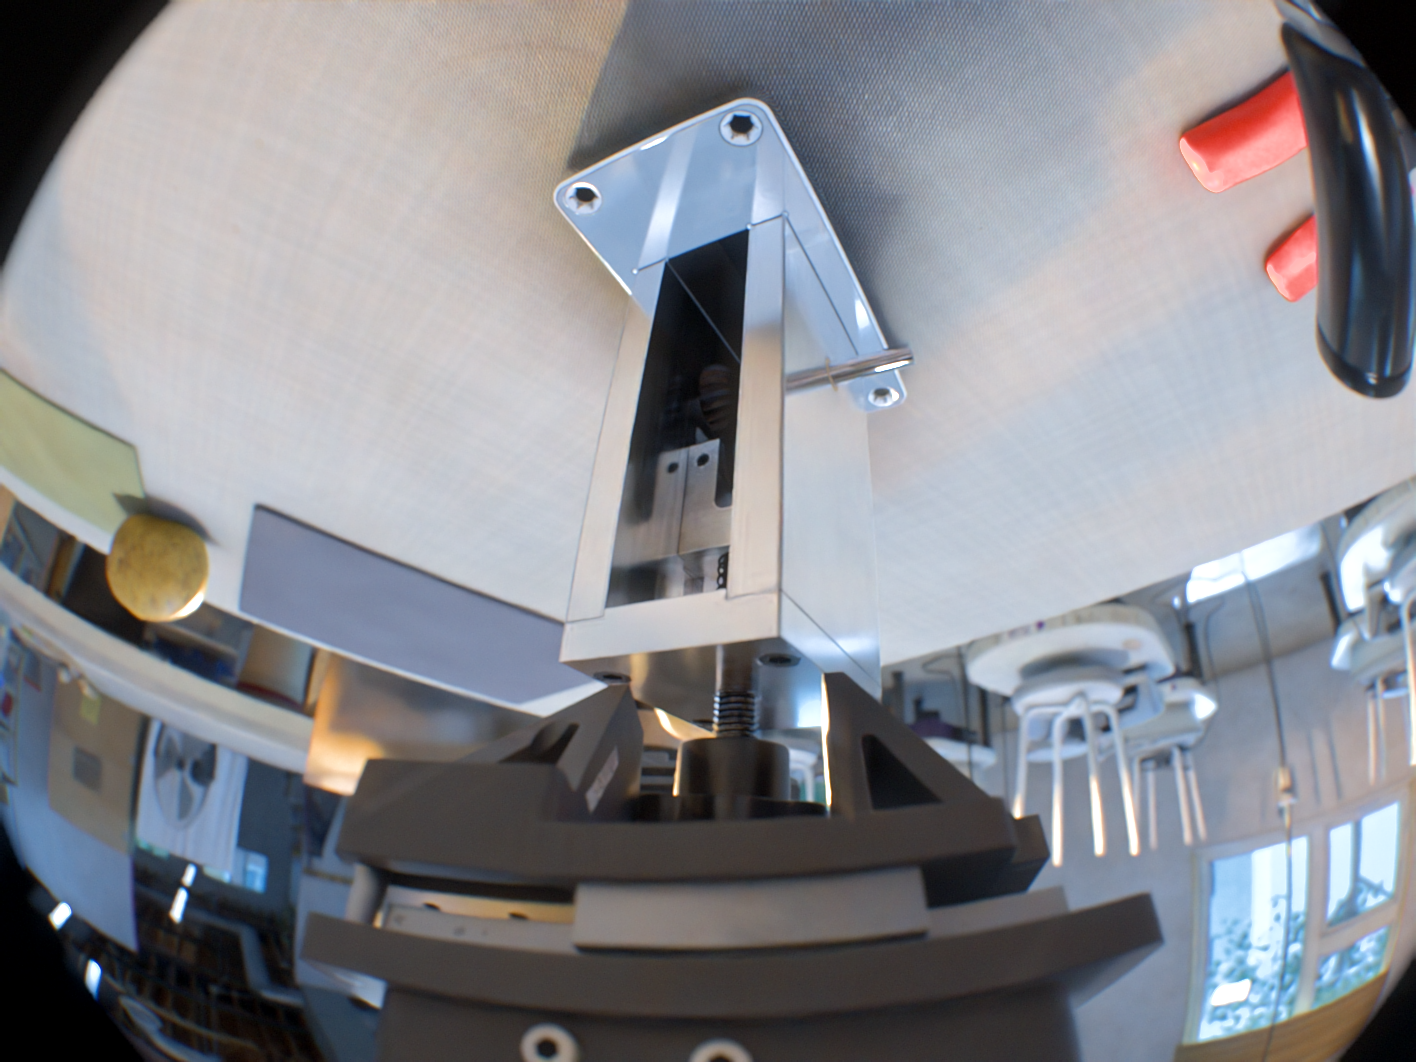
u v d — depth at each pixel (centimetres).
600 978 5.9
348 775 100.3
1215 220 15.4
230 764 353.4
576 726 11.1
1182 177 14.4
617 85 14.2
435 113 14.4
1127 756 350.3
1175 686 200.7
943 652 283.1
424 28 11.9
